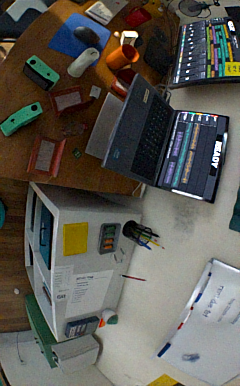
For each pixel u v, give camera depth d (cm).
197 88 56.3
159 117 47.4
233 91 44.2
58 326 50.4
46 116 35.6
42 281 79.7
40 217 73.6
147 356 58.2
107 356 82.2
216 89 49.7
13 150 32.0
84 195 83.4
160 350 47.8
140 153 45.6
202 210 53.7
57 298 48.2
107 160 38.2
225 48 30.7
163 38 54.1
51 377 59.6
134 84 37.1
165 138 52.3
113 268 66.8
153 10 38.6
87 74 39.0
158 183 52.4
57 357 58.6
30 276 92.6
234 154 46.0
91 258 56.5
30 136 34.3
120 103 50.5
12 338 84.2
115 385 70.8
